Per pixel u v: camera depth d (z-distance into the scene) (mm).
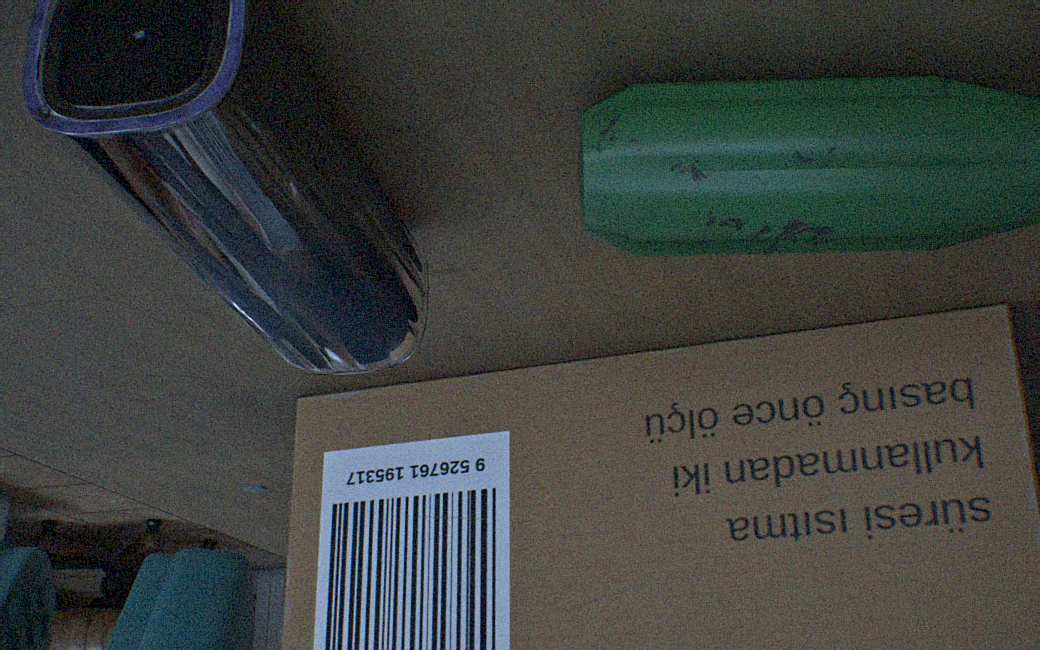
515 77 217
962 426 306
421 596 343
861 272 296
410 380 367
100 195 258
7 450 3493
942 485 303
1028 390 378
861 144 202
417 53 210
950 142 201
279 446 431
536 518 338
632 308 316
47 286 301
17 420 402
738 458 324
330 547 358
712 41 208
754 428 325
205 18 180
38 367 355
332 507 362
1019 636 286
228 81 173
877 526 305
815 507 312
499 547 339
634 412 339
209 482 477
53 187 254
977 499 299
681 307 316
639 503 329
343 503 362
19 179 251
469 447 353
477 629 334
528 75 217
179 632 127
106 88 179
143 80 178
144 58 179
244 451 437
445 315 320
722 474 324
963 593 293
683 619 315
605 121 208
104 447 431
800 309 317
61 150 240
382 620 345
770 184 203
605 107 212
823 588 305
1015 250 285
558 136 236
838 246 213
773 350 330
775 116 204
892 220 206
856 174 203
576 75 217
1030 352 347
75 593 5683
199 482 477
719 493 322
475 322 324
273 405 389
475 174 250
